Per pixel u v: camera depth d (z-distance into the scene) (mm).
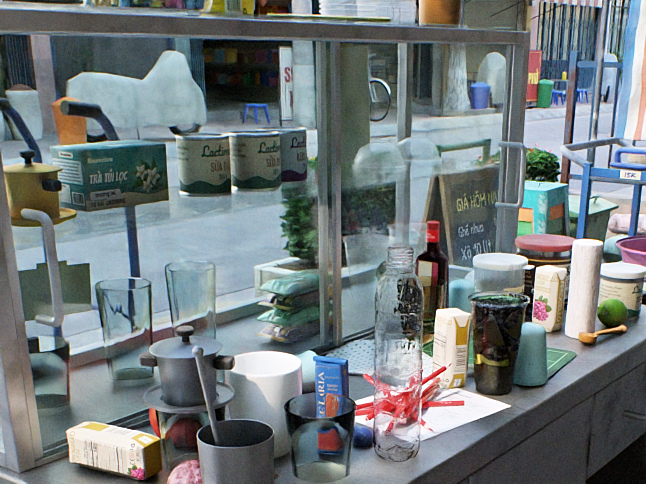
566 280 1657
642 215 4847
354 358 1391
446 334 1252
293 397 1032
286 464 1046
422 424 1148
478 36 1547
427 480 1034
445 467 1061
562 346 1476
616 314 1548
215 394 990
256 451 856
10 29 890
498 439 1157
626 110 5096
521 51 1681
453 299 1533
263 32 1155
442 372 1236
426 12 1630
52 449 1061
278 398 1018
